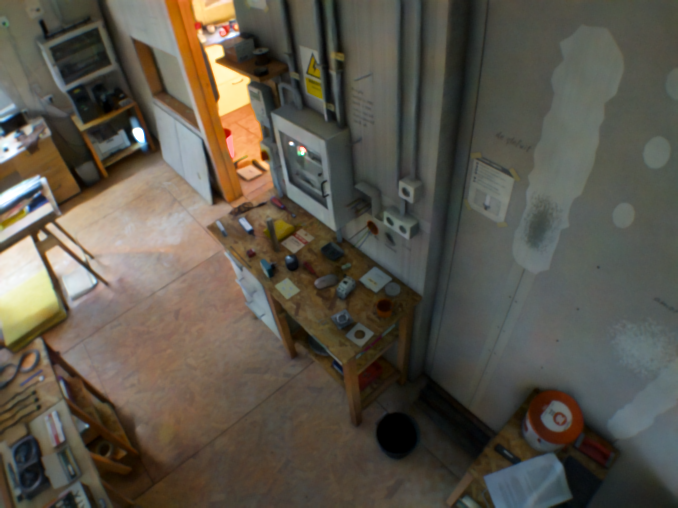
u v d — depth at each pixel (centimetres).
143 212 367.8
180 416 234.7
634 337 112.0
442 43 100.1
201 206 365.5
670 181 82.1
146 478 209.7
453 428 218.5
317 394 239.3
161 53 335.0
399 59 112.2
